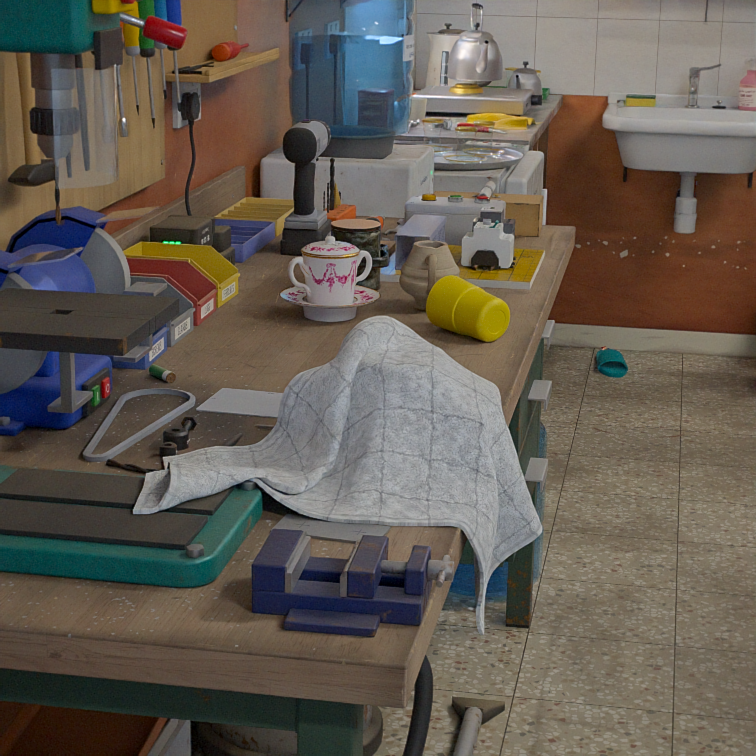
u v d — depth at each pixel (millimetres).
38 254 1977
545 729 3033
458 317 2390
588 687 3201
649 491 4297
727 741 3001
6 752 2044
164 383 2157
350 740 1423
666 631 3458
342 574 1441
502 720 3064
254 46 3484
